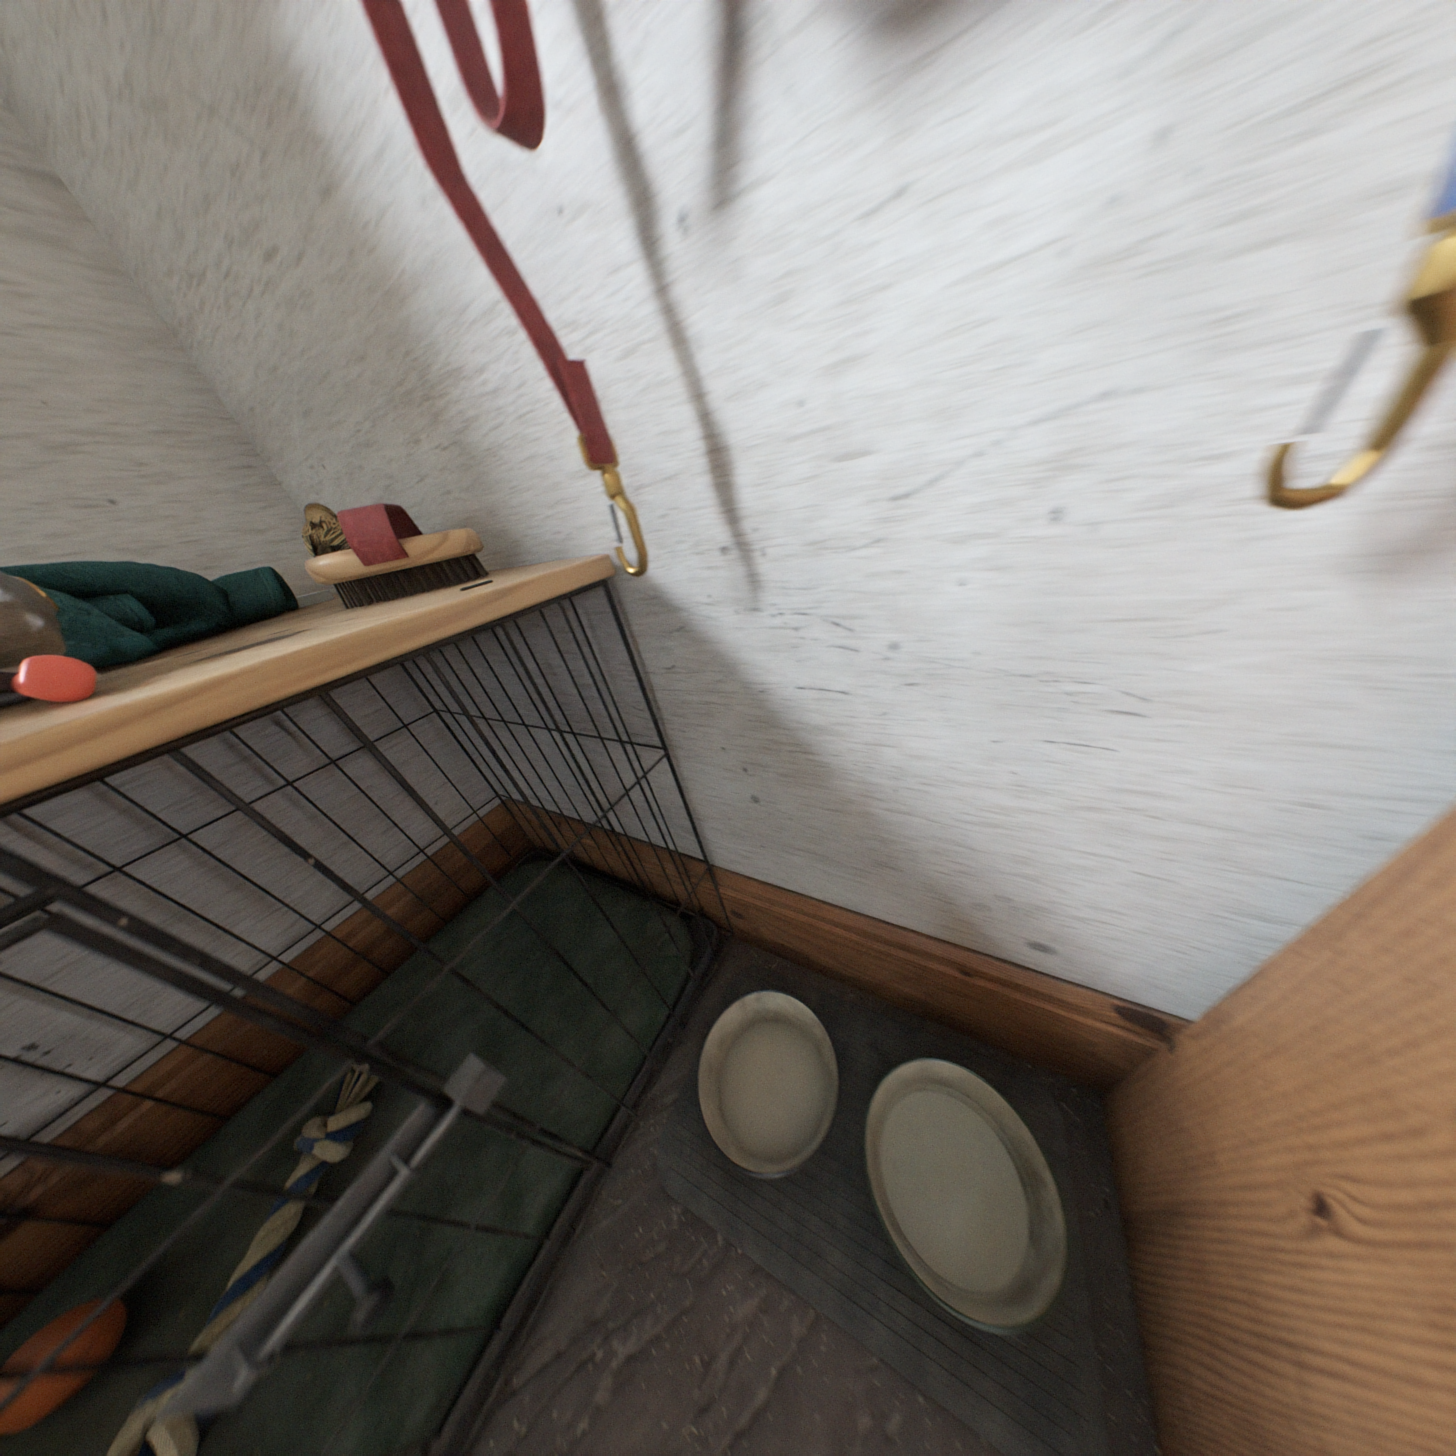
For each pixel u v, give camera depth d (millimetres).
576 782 648
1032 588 223
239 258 339
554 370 206
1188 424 167
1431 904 181
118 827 451
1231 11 119
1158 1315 311
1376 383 143
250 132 272
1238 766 228
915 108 152
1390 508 156
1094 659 230
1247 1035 268
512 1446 337
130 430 426
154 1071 488
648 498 297
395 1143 248
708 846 572
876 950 492
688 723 430
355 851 639
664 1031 534
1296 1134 226
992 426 193
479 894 807
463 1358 340
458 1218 407
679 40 168
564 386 211
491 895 767
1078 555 206
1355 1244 191
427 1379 330
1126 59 130
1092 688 239
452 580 318
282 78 244
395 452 391
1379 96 117
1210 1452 250
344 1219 230
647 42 172
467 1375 342
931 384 194
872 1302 361
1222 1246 263
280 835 190
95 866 441
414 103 163
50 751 132
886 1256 381
